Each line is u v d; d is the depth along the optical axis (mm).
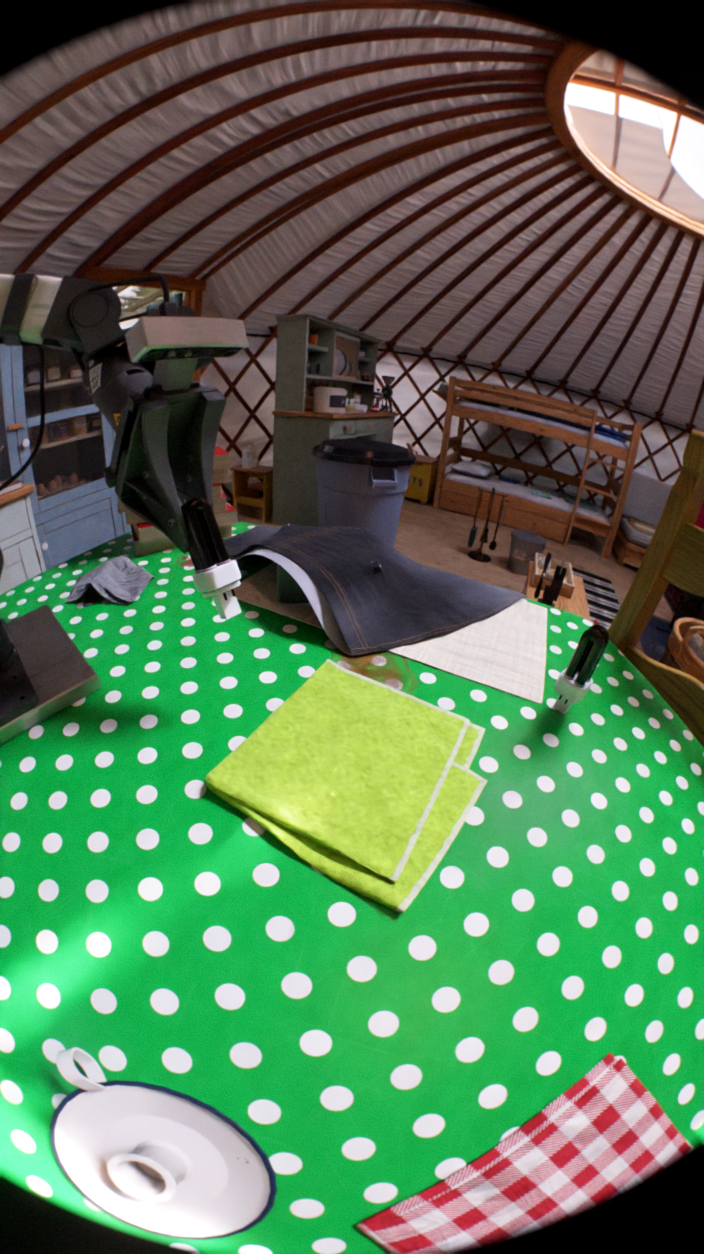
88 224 814
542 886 210
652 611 447
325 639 450
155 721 330
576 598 1359
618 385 2942
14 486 926
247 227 1571
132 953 163
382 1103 95
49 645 378
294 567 473
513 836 248
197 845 237
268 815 254
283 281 2007
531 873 220
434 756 307
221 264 1923
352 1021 143
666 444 3043
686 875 186
